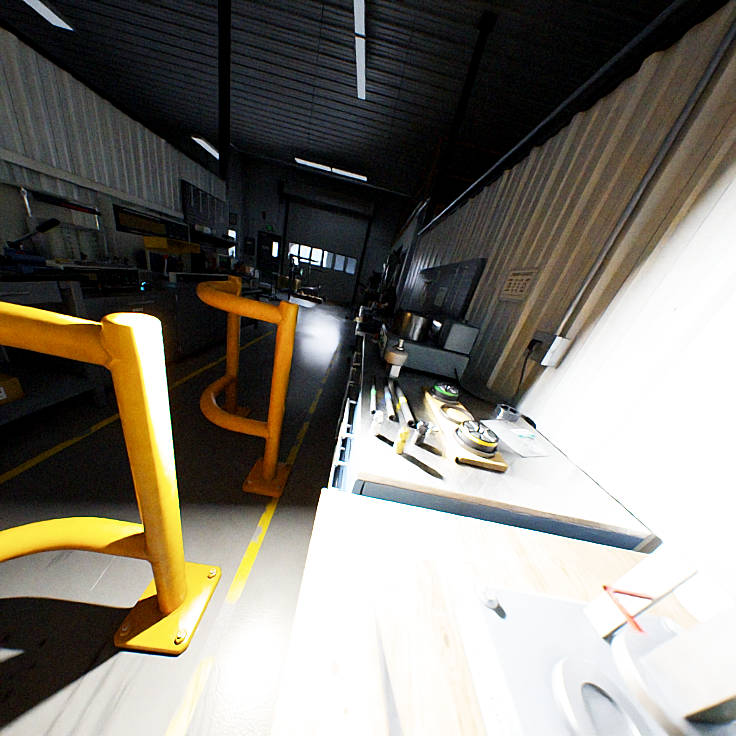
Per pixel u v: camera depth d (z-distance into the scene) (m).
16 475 1.098
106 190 1.865
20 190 1.257
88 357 0.414
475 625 0.232
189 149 8.555
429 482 0.451
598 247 0.739
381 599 0.267
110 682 0.665
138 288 1.831
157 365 0.456
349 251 9.963
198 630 0.790
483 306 1.344
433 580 0.297
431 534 0.354
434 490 0.445
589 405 0.662
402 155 6.116
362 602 0.261
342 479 0.709
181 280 2.133
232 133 7.230
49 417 1.435
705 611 0.321
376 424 0.537
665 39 0.666
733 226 0.471
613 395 0.610
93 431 1.413
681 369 0.497
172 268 2.396
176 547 0.684
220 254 3.136
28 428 1.335
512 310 1.081
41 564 0.849
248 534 1.092
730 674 0.130
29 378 1.428
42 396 1.321
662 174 0.597
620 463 0.558
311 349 3.731
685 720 0.141
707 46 0.576
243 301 0.970
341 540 0.316
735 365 0.427
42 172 1.502
